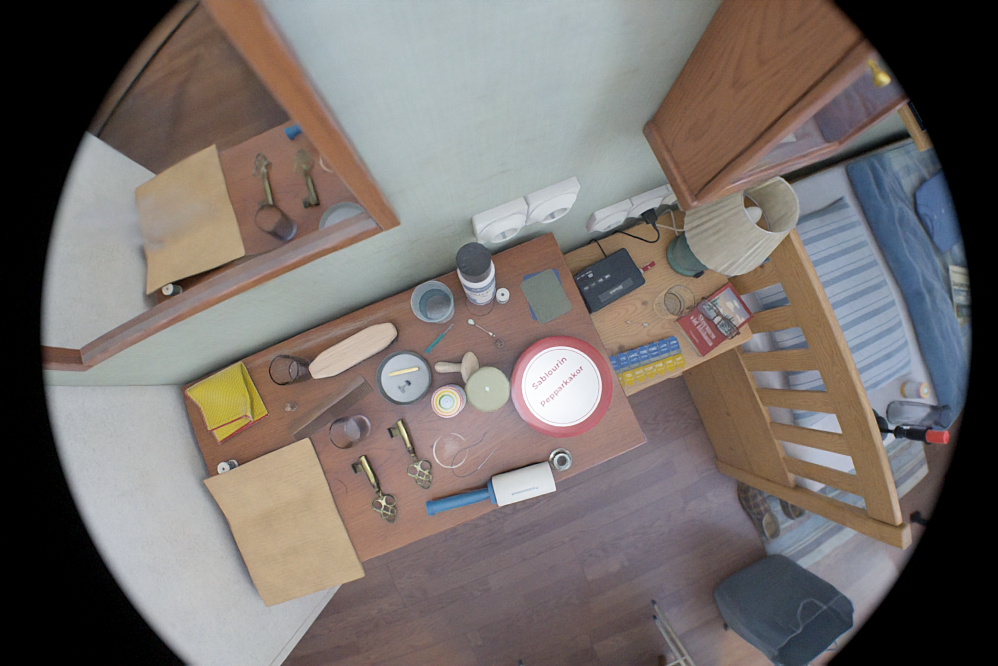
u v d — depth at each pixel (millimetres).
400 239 561
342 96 273
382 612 1491
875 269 1037
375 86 277
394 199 448
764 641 1141
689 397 1599
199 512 673
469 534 1530
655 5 298
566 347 678
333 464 720
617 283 952
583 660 1482
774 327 953
